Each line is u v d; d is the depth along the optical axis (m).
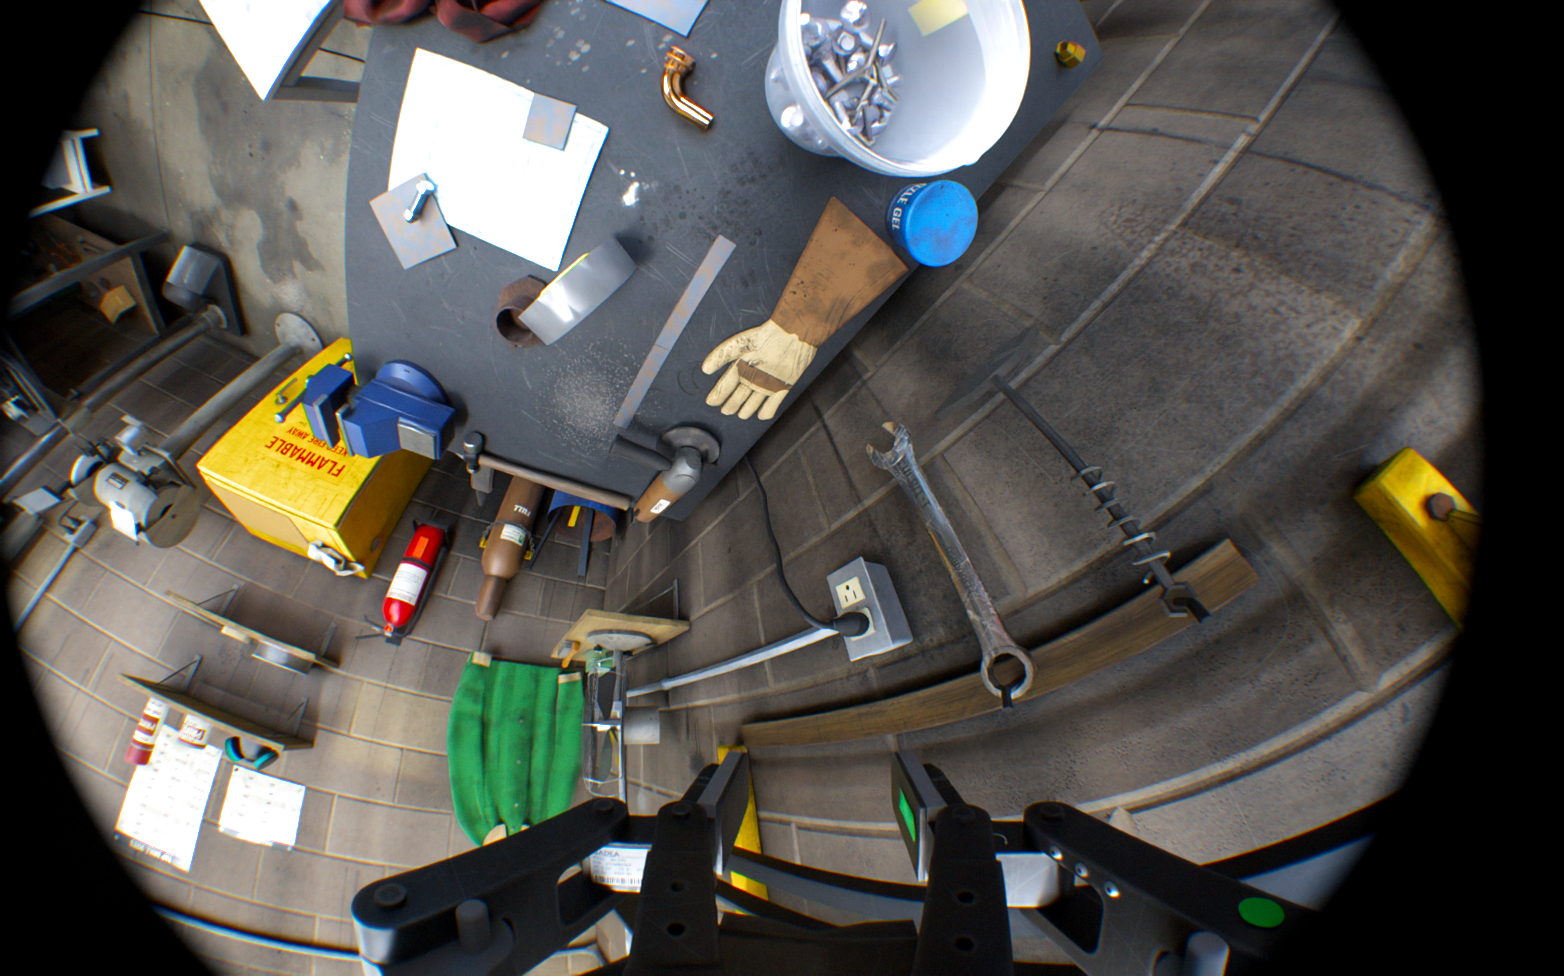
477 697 0.859
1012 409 0.315
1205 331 0.150
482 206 0.288
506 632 1.135
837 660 0.395
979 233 0.406
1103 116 0.227
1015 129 0.268
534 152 0.262
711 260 0.387
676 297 0.421
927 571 0.344
